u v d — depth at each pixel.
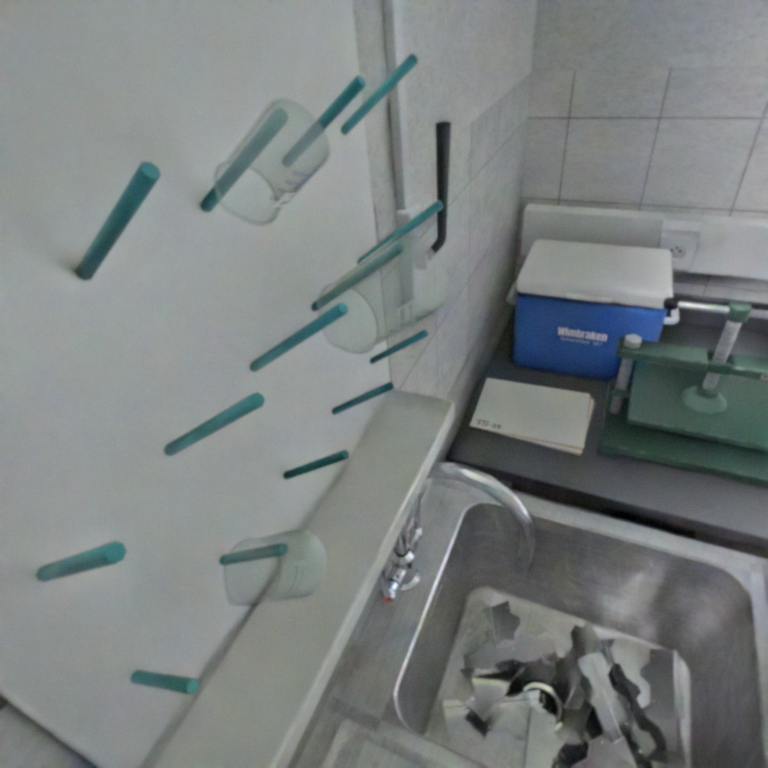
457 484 1.027
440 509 0.983
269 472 0.480
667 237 1.242
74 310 0.273
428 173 0.744
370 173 0.580
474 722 0.946
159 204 0.310
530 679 0.996
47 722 0.308
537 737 0.918
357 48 0.505
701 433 0.948
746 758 0.692
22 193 0.239
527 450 1.086
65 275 0.265
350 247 0.541
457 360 1.111
